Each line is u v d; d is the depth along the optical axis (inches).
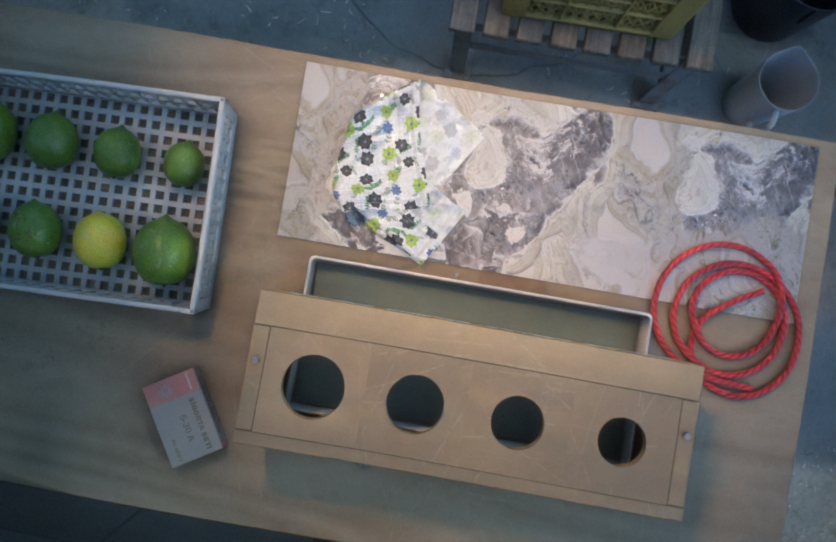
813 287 35.34
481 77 69.88
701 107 69.73
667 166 35.46
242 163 35.61
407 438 29.84
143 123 35.69
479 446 29.82
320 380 34.87
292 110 35.70
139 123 35.64
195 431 34.16
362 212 34.73
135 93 34.24
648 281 35.26
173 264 32.68
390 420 29.92
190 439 34.14
